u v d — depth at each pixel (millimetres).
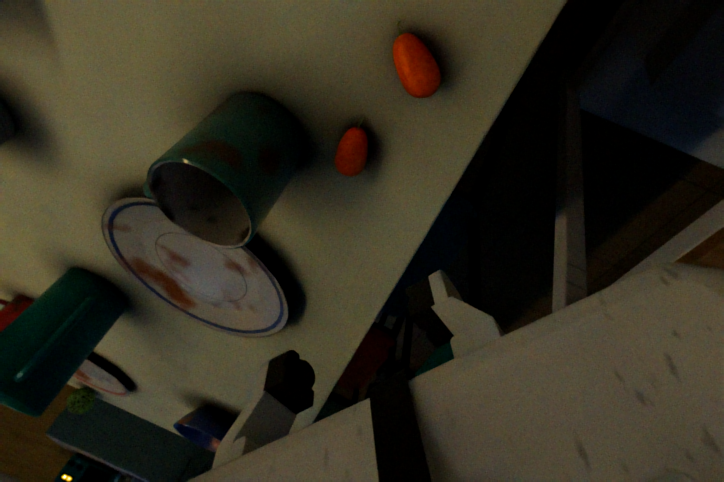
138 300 687
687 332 78
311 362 638
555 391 85
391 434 97
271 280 476
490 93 271
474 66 263
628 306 89
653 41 735
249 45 303
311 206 399
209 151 275
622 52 761
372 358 1192
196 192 339
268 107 320
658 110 808
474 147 302
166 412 1172
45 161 492
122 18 321
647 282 90
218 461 142
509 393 91
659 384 75
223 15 293
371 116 311
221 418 955
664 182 1057
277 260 479
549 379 88
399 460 90
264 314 552
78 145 450
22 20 354
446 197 341
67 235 607
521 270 1421
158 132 396
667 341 79
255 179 288
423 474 83
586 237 1246
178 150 275
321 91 310
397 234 388
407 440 93
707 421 68
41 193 547
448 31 254
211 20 298
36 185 537
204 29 305
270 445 123
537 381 89
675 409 71
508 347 99
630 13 731
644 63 747
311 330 568
